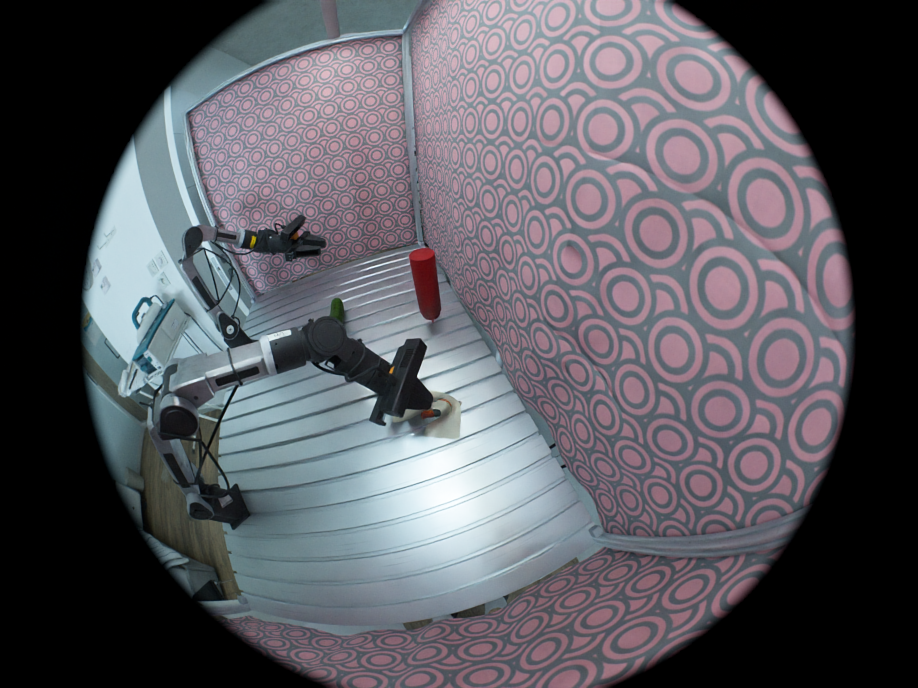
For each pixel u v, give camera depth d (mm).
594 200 165
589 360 260
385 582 202
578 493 528
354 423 414
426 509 308
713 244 86
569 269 229
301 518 257
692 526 97
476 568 234
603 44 57
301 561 194
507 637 94
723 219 72
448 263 698
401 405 294
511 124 222
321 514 273
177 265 444
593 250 192
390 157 621
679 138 73
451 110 315
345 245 789
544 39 92
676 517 124
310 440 372
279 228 600
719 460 94
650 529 157
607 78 81
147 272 300
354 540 251
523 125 204
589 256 199
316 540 233
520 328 382
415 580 213
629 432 201
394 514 297
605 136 120
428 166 556
